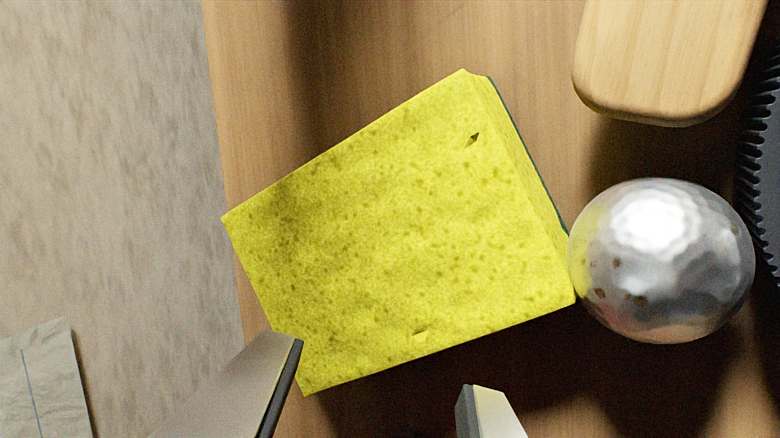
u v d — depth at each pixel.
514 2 0.161
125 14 0.234
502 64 0.165
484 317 0.150
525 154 0.159
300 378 0.184
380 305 0.163
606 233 0.126
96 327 0.221
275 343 0.104
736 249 0.118
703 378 0.157
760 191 0.120
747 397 0.152
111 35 0.228
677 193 0.123
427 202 0.151
